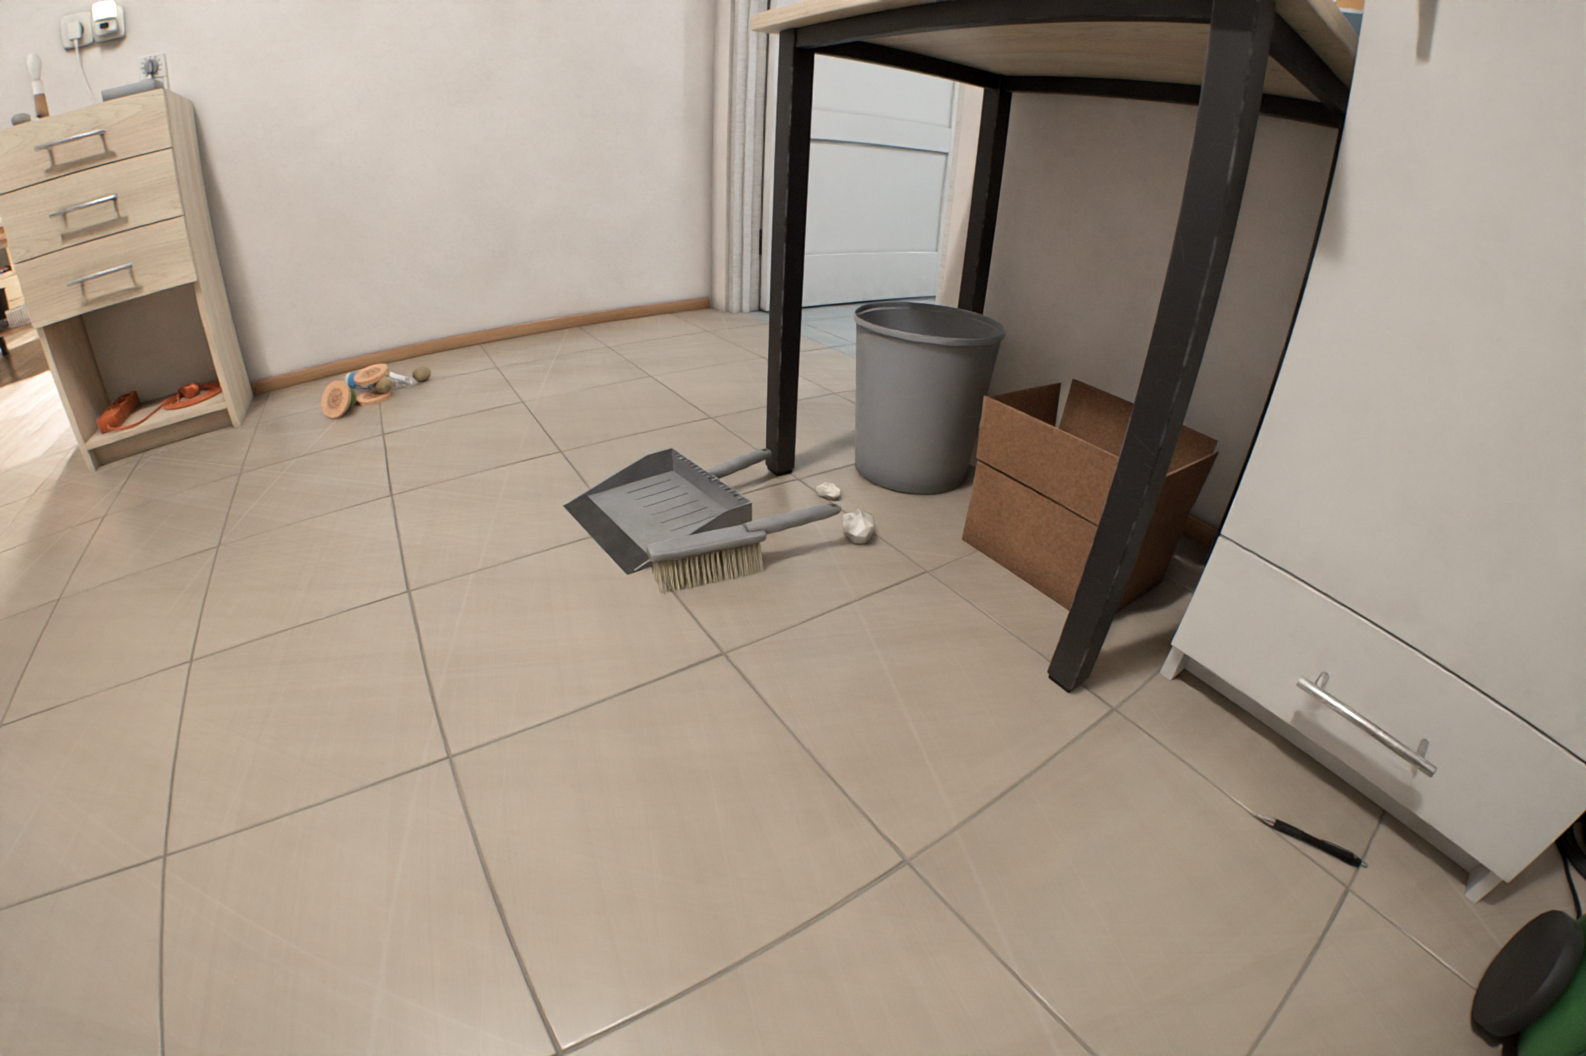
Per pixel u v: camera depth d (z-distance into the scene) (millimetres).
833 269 2312
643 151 1864
